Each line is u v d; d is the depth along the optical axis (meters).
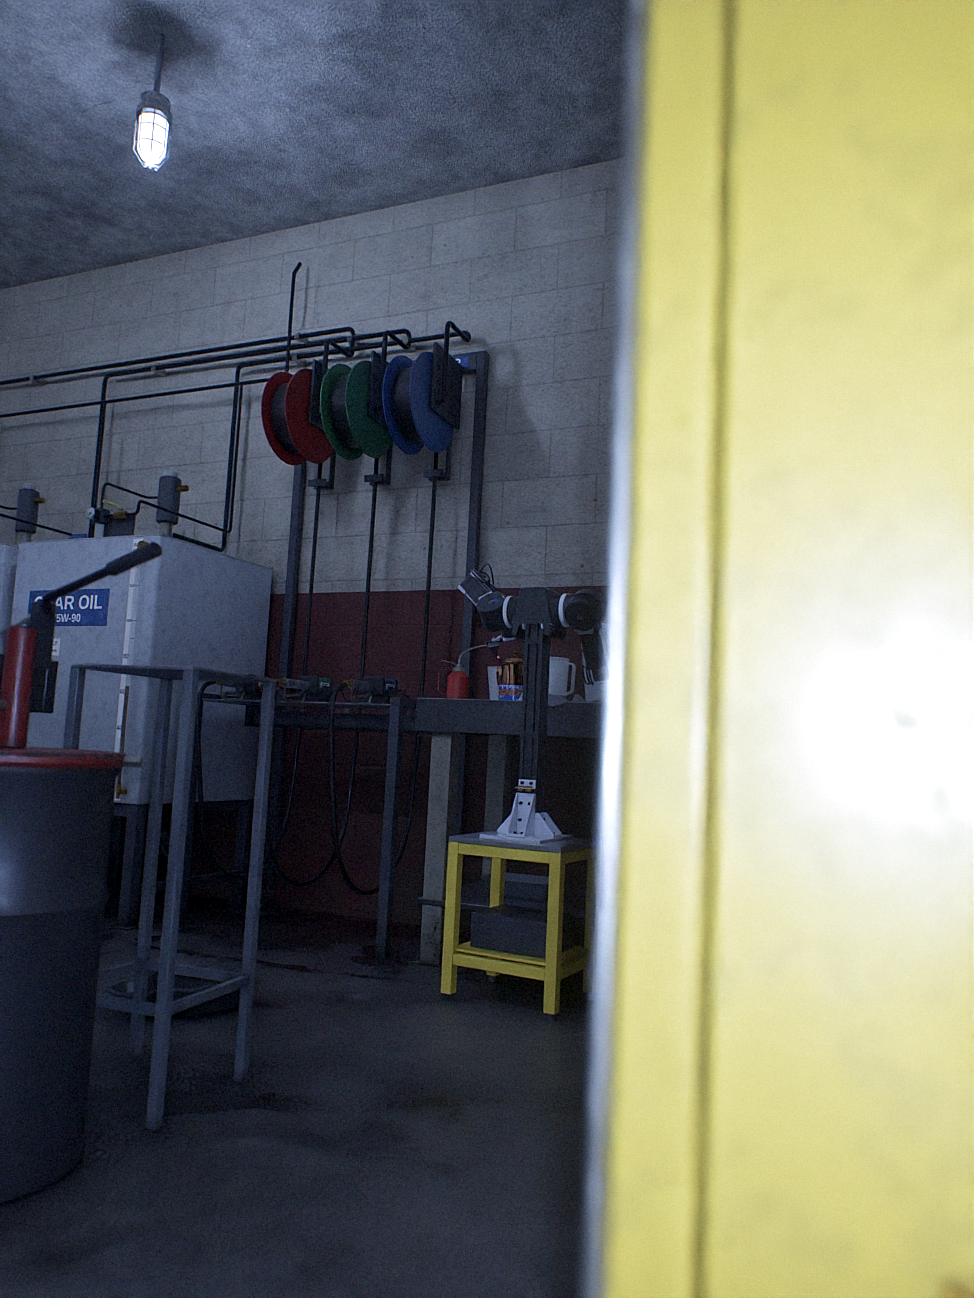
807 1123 0.358
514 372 3.963
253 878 2.046
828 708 0.372
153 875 2.143
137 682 3.599
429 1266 1.328
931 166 0.380
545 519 3.829
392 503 4.128
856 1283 0.345
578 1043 2.383
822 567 0.379
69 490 4.926
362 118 3.713
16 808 1.478
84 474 4.896
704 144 0.422
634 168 0.430
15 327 5.240
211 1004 2.490
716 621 0.409
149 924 2.133
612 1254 0.383
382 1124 1.815
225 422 4.559
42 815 1.502
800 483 0.386
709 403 0.408
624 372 0.420
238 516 4.460
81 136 3.913
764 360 0.398
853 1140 0.351
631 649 0.409
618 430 0.418
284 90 3.574
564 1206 1.523
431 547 3.897
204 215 4.462
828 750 0.370
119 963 2.969
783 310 0.397
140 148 3.230
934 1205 0.338
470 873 3.781
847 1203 0.349
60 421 5.012
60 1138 1.525
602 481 3.749
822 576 0.378
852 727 0.367
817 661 0.375
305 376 3.964
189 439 4.638
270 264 4.561
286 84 3.541
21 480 5.079
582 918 2.950
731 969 0.375
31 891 1.486
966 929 0.344
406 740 3.965
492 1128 1.822
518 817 2.828
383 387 3.655
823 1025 0.359
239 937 3.441
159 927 3.548
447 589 3.971
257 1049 2.216
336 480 4.260
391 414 3.712
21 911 1.470
